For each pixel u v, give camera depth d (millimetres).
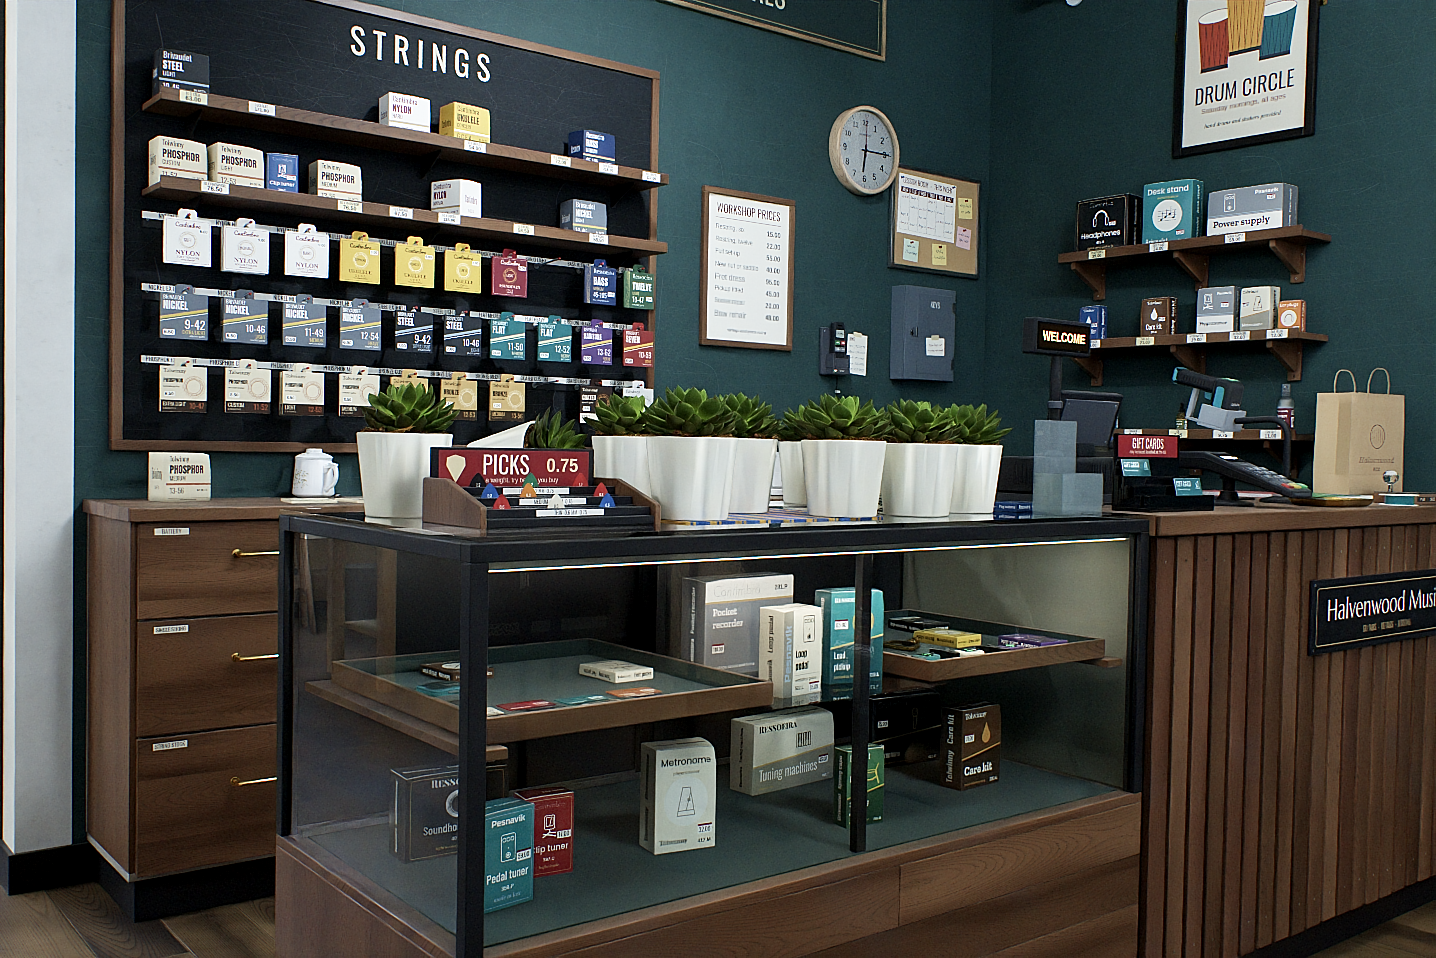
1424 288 3741
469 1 3626
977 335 4980
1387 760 2843
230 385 3119
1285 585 2556
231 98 3065
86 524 3067
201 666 2852
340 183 3287
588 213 3746
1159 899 2321
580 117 3836
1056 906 2147
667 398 1800
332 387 3401
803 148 4404
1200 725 2383
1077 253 4455
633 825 2017
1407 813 2923
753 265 4274
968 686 2594
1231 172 4206
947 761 2273
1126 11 4510
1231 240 4011
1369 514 2719
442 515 1664
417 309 3414
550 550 1528
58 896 2984
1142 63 4461
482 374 3662
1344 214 3920
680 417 1795
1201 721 2384
